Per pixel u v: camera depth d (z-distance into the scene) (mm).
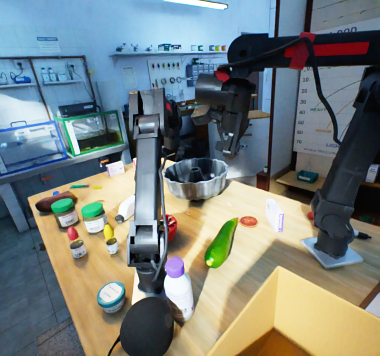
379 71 380
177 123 804
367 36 343
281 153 2261
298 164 2409
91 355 380
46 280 1663
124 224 738
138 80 3331
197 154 3930
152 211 462
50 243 683
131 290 494
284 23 1760
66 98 2764
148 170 484
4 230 2372
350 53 359
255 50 396
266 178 2229
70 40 2648
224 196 844
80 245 619
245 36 393
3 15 2242
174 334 398
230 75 424
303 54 377
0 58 2258
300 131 2264
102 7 2795
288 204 749
